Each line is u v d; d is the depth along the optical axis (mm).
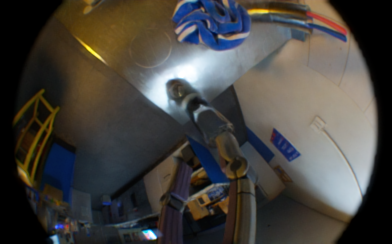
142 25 107
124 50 123
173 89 198
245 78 939
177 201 63
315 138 452
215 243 2108
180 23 117
